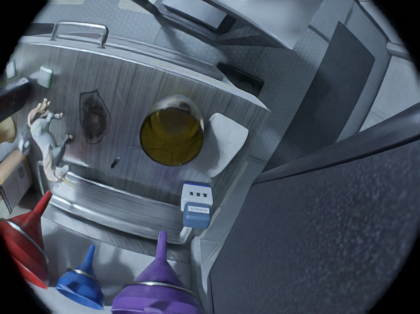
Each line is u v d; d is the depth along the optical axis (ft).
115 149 1.067
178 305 0.657
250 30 1.109
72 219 1.218
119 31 3.134
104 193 1.212
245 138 1.031
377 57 3.529
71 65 0.784
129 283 0.754
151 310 0.567
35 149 1.001
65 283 0.609
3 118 0.626
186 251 1.474
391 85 3.400
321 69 3.801
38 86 0.796
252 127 1.063
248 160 4.940
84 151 1.053
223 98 0.971
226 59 3.671
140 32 3.218
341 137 4.799
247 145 1.118
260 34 0.877
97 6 2.723
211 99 0.969
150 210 1.310
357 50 3.485
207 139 1.002
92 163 1.101
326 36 3.377
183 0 2.355
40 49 0.683
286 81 3.960
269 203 0.187
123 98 0.923
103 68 0.828
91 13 2.781
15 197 0.860
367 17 2.935
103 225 1.332
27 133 0.932
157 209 1.308
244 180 5.257
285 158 4.989
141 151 1.087
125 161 1.112
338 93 4.110
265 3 0.656
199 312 0.702
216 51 3.574
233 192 5.445
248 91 3.860
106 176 1.158
